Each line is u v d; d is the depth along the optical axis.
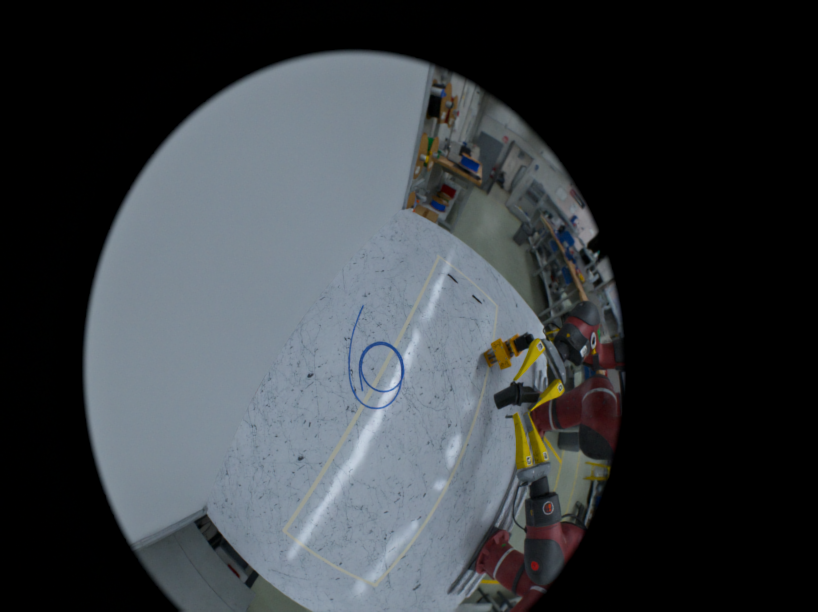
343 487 0.397
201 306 0.182
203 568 0.201
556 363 0.182
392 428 0.436
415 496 0.383
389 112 0.169
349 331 0.507
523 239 1.727
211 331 0.225
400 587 0.287
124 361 0.067
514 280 1.572
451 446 0.415
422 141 0.410
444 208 1.519
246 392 0.415
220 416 0.335
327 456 0.419
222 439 0.371
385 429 0.436
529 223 2.269
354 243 0.538
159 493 0.141
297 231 0.291
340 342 0.499
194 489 0.277
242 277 0.237
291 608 0.644
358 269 0.572
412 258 0.591
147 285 0.078
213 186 0.093
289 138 0.120
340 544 0.347
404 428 0.435
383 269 0.572
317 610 0.253
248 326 0.317
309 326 0.514
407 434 0.431
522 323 0.526
